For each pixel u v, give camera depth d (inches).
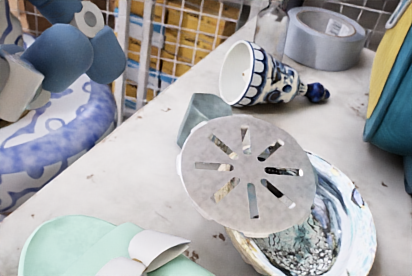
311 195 12.62
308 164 13.30
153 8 53.10
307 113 19.75
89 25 7.53
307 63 23.38
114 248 9.89
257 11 48.85
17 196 19.95
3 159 19.16
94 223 11.99
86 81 24.73
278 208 12.14
